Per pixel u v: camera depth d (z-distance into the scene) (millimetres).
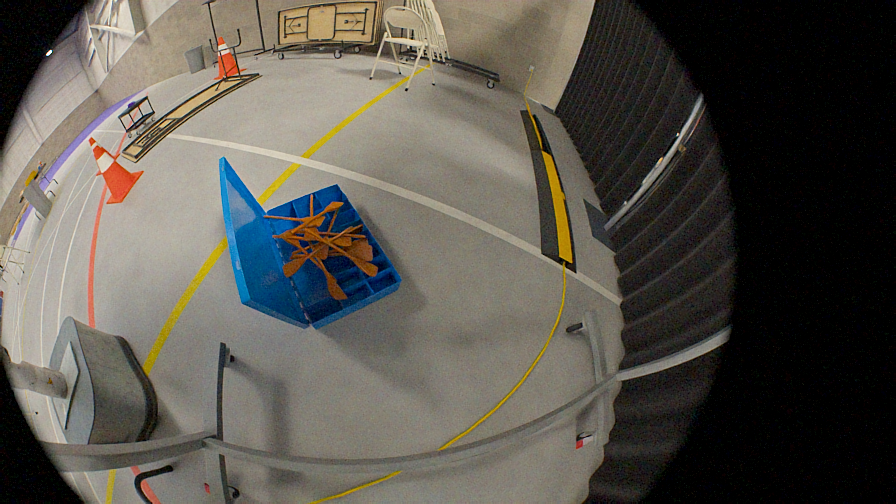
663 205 409
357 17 1977
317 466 316
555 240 807
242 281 353
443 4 1593
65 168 2094
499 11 1330
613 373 369
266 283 505
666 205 387
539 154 1191
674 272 298
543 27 1177
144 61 3613
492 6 1314
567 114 1597
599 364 437
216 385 444
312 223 714
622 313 609
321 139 1171
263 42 2653
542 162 1133
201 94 1938
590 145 1146
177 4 1777
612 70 606
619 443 236
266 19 2436
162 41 2873
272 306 466
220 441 340
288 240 694
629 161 687
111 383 317
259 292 436
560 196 959
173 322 641
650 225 495
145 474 220
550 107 2071
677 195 296
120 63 3631
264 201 929
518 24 1354
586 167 1213
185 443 259
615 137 818
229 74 2336
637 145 574
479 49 1974
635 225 632
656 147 398
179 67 3829
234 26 2602
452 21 1779
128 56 3299
